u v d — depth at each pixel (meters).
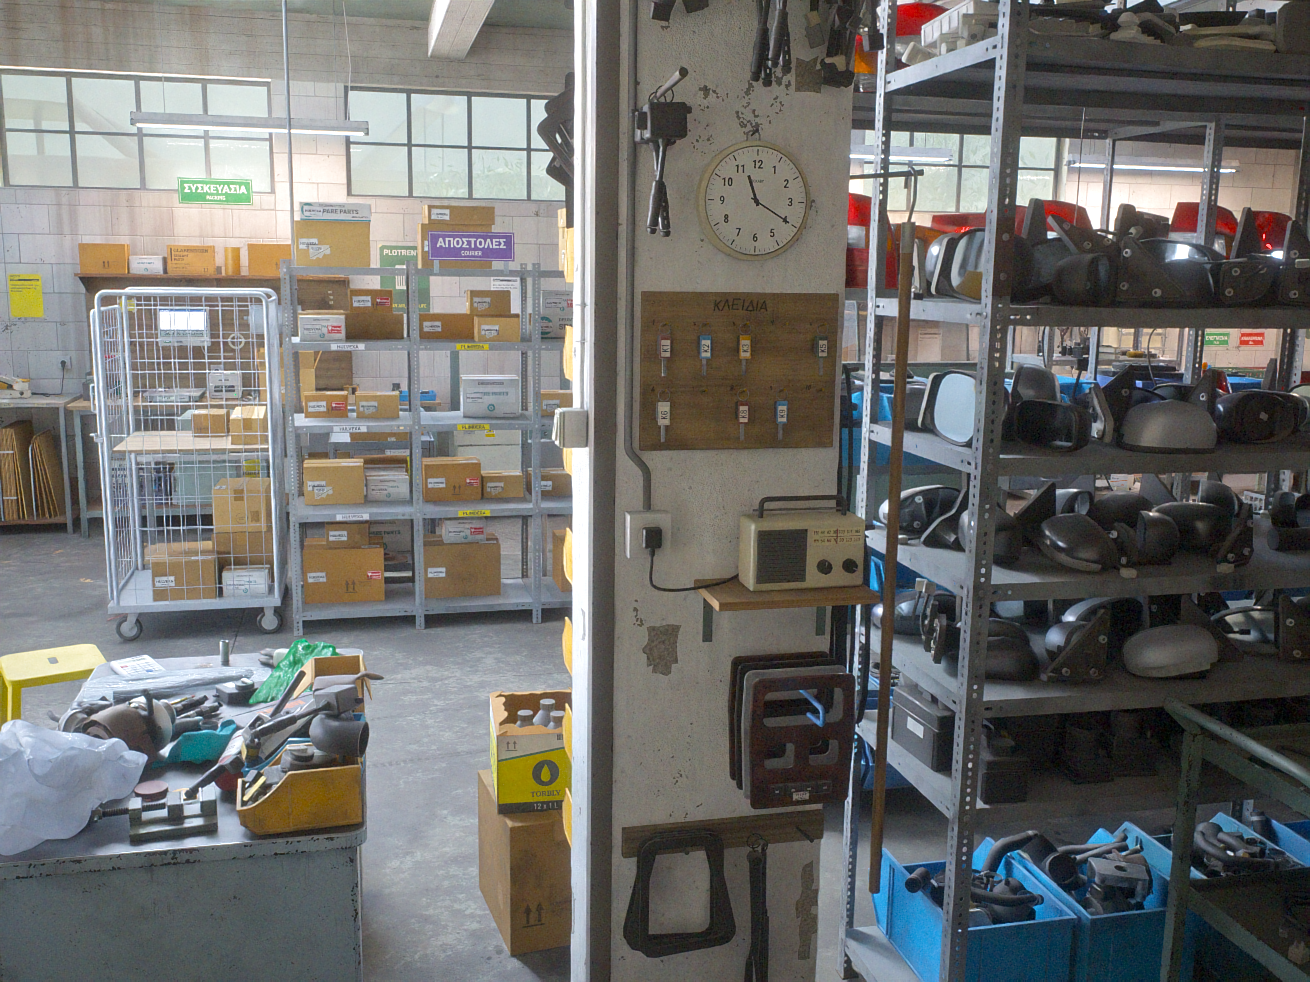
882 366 7.064
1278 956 2.396
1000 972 2.878
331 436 7.039
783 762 2.403
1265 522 3.185
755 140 2.266
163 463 8.931
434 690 5.396
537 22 8.822
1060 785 2.726
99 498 8.606
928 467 4.114
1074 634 2.707
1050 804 2.638
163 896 2.358
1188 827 2.620
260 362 8.278
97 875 2.321
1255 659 2.872
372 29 8.737
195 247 8.443
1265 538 2.997
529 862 3.302
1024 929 2.864
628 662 2.427
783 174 2.285
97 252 8.303
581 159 2.340
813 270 2.371
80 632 6.149
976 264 2.601
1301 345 3.241
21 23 8.221
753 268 2.345
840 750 2.376
